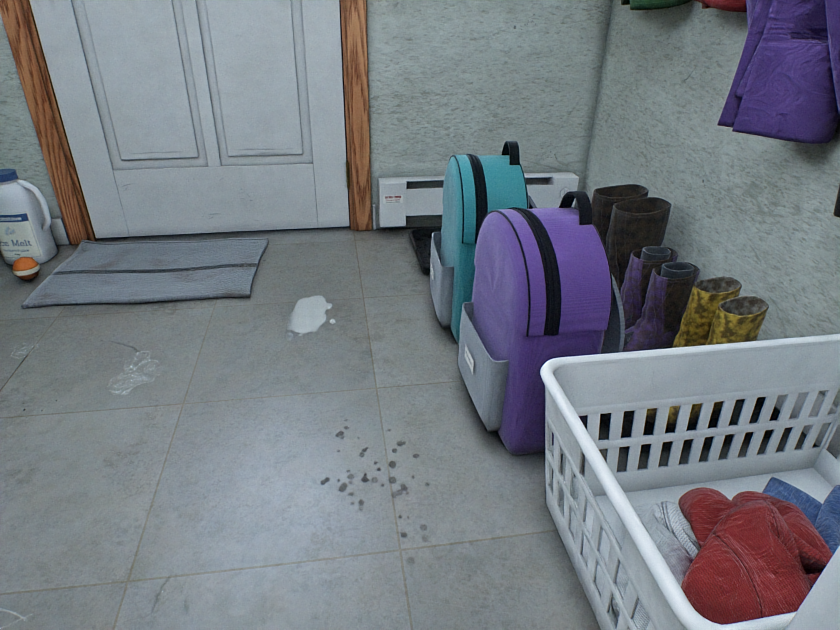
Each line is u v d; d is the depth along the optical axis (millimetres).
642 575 576
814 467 985
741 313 1038
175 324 1391
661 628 548
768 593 634
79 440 1029
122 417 1087
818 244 1026
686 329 1104
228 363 1251
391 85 1728
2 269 1647
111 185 1751
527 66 1761
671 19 1419
